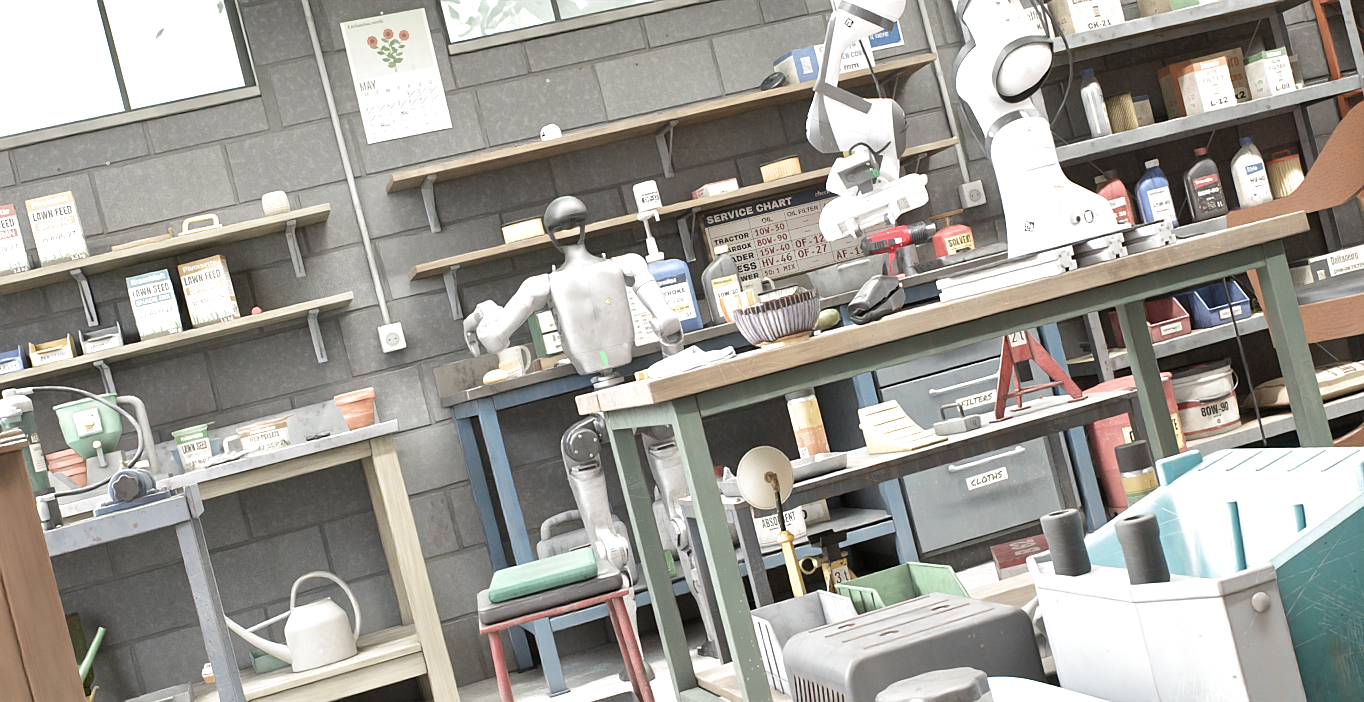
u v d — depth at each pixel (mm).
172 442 5303
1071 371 5776
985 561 5278
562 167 5643
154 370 5327
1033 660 1399
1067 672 1298
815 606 3116
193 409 5345
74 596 5240
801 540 5106
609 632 5595
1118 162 6082
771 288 5754
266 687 4752
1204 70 5776
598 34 5693
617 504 5622
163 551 5304
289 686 4759
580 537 5016
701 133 5753
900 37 5923
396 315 5499
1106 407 3644
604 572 3468
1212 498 1351
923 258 5878
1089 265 3011
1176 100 5999
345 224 5479
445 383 5499
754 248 5759
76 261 5053
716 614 3876
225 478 4759
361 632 5422
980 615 1400
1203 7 5721
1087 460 5283
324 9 5503
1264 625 1124
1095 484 5285
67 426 4781
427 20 5572
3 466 1592
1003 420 3746
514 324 4684
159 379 5329
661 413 2871
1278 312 3031
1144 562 1175
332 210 5472
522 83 5629
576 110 5663
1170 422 3542
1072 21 5737
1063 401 3850
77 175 5308
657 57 5734
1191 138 6150
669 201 5716
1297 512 1236
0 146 5248
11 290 5178
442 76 5573
